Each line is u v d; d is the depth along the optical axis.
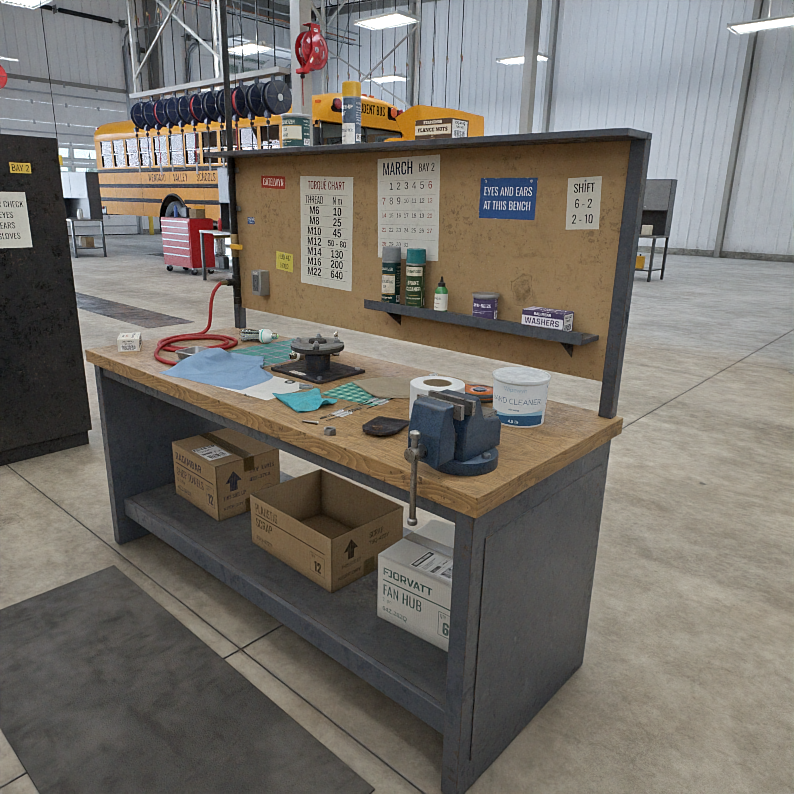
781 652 2.198
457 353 6.419
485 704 1.622
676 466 3.748
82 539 2.826
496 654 1.609
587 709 1.934
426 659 1.817
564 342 1.797
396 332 2.368
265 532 2.330
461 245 2.096
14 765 1.705
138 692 1.957
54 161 3.425
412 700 1.709
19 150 3.294
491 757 1.726
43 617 2.293
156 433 2.797
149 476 2.816
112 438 2.652
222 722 1.852
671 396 5.120
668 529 3.017
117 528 2.759
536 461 1.539
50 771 1.684
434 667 1.786
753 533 2.996
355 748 1.780
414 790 1.657
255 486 2.650
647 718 1.904
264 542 2.349
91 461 3.652
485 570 1.472
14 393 3.519
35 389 3.596
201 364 2.313
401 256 2.277
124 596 2.423
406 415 1.849
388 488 1.567
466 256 2.091
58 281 3.566
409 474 1.466
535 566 1.671
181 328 7.356
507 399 1.755
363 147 2.124
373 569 2.239
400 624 1.943
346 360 2.465
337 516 2.569
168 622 2.280
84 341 6.612
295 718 1.878
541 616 1.770
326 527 2.525
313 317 2.666
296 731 1.826
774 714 1.929
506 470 1.484
